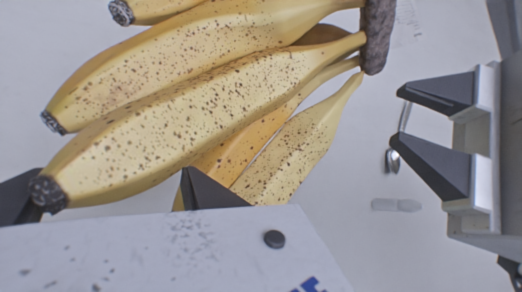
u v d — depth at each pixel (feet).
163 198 1.284
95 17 1.256
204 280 0.233
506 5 5.528
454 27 2.759
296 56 0.605
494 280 2.444
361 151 1.929
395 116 2.153
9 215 0.328
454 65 2.664
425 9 2.558
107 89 0.486
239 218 0.301
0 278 0.209
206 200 0.415
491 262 2.472
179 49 0.540
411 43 2.384
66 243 0.234
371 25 0.562
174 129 0.423
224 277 0.239
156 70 0.521
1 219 0.323
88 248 0.234
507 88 0.611
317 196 1.698
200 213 0.294
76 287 0.208
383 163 2.017
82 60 1.208
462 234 0.599
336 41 0.609
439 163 0.553
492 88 0.613
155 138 0.401
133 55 0.499
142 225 0.265
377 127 2.040
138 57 0.502
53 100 0.479
